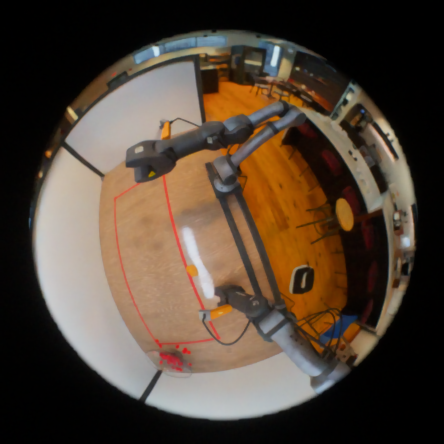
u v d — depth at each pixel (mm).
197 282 502
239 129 243
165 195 586
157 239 540
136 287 484
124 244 531
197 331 445
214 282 503
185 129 689
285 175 1610
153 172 268
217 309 319
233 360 394
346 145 821
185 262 520
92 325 180
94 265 415
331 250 1375
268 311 230
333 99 1372
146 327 431
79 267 288
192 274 491
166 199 581
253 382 220
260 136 319
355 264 1033
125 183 610
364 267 858
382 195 575
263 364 348
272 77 2475
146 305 466
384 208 395
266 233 1432
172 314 463
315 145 1295
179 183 600
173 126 619
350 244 1183
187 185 597
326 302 1197
